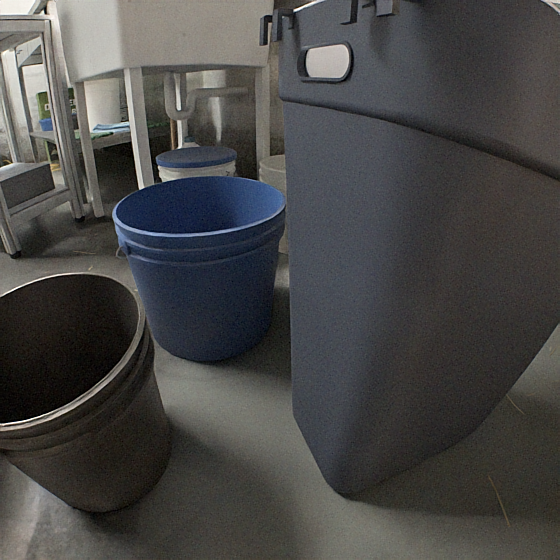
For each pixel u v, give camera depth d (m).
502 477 0.398
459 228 0.146
